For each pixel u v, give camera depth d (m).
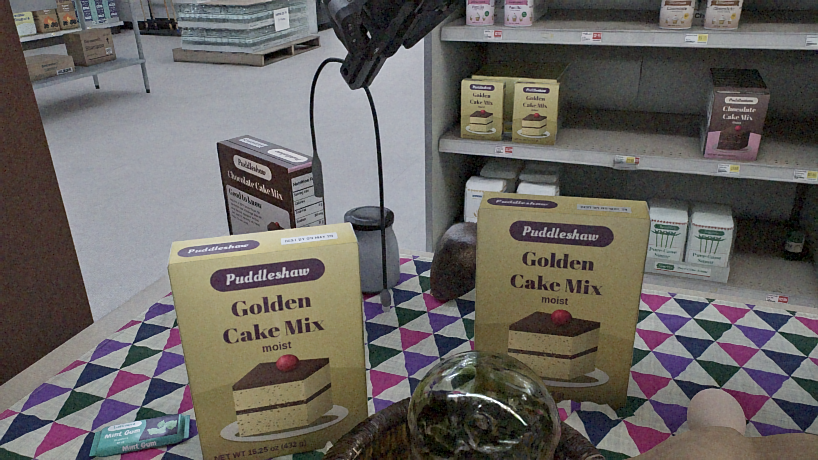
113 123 4.502
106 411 0.614
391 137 4.078
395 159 3.683
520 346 0.590
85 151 3.929
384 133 4.162
